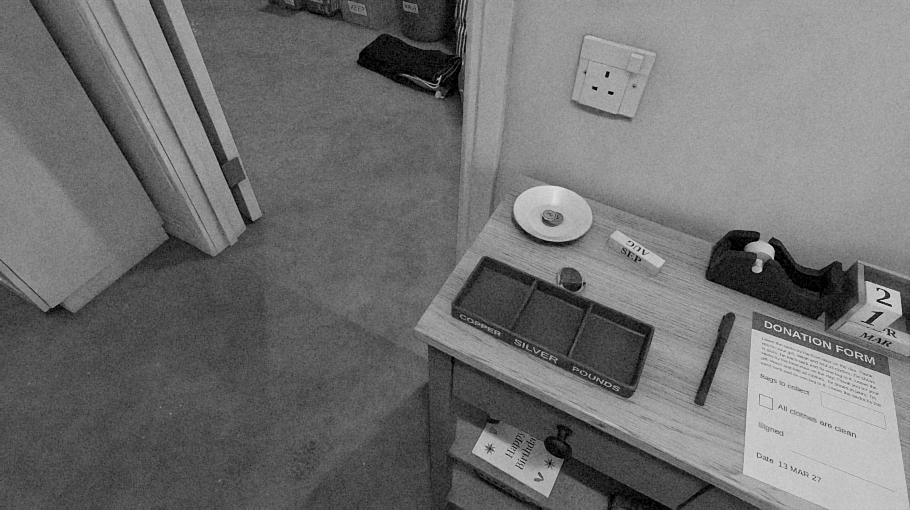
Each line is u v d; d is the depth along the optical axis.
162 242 1.691
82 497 1.174
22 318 1.485
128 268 1.610
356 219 1.796
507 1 0.592
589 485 0.849
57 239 1.366
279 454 1.252
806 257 0.652
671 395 0.533
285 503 1.179
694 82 0.571
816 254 0.642
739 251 0.596
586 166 0.721
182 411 1.316
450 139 2.123
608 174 0.712
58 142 1.275
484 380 0.612
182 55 1.299
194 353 1.427
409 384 1.386
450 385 0.670
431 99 2.318
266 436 1.280
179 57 1.321
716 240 0.700
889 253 0.597
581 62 0.612
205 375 1.384
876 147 0.528
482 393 0.640
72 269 1.437
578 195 0.699
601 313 0.586
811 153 0.563
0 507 1.154
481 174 0.807
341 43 2.639
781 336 0.585
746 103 0.560
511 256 0.654
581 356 0.556
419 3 2.488
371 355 1.441
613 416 0.515
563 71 0.639
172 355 1.421
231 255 1.668
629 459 0.570
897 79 0.480
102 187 1.424
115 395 1.339
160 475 1.211
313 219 1.789
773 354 0.569
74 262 1.434
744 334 0.586
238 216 1.691
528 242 0.671
